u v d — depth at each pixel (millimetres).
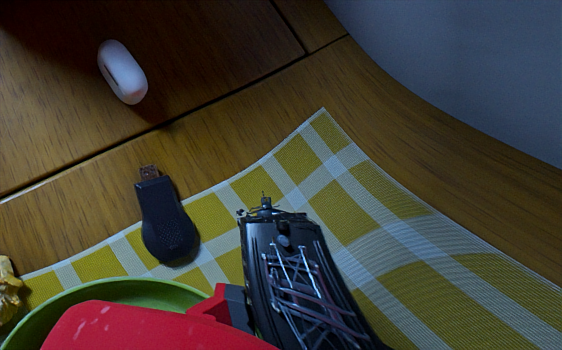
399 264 241
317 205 252
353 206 251
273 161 266
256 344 131
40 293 241
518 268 245
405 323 232
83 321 151
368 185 256
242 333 136
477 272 242
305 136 272
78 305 166
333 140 269
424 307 235
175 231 241
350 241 243
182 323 141
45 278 245
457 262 243
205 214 255
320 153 266
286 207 253
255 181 262
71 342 138
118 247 250
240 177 264
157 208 248
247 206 255
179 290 218
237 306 164
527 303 240
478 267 243
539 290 242
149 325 142
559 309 241
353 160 263
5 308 224
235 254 243
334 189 256
